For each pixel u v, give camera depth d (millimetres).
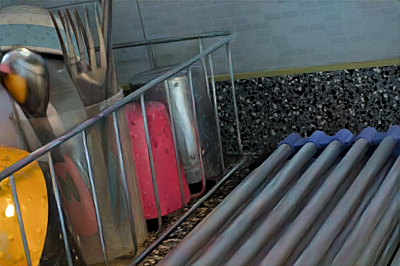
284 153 610
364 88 713
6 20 663
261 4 735
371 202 483
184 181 622
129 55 806
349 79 716
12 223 453
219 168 671
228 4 748
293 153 632
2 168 468
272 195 537
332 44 720
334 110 731
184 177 624
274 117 757
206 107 664
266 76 749
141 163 598
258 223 522
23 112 522
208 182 693
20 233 455
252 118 766
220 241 477
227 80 766
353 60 717
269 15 736
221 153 653
